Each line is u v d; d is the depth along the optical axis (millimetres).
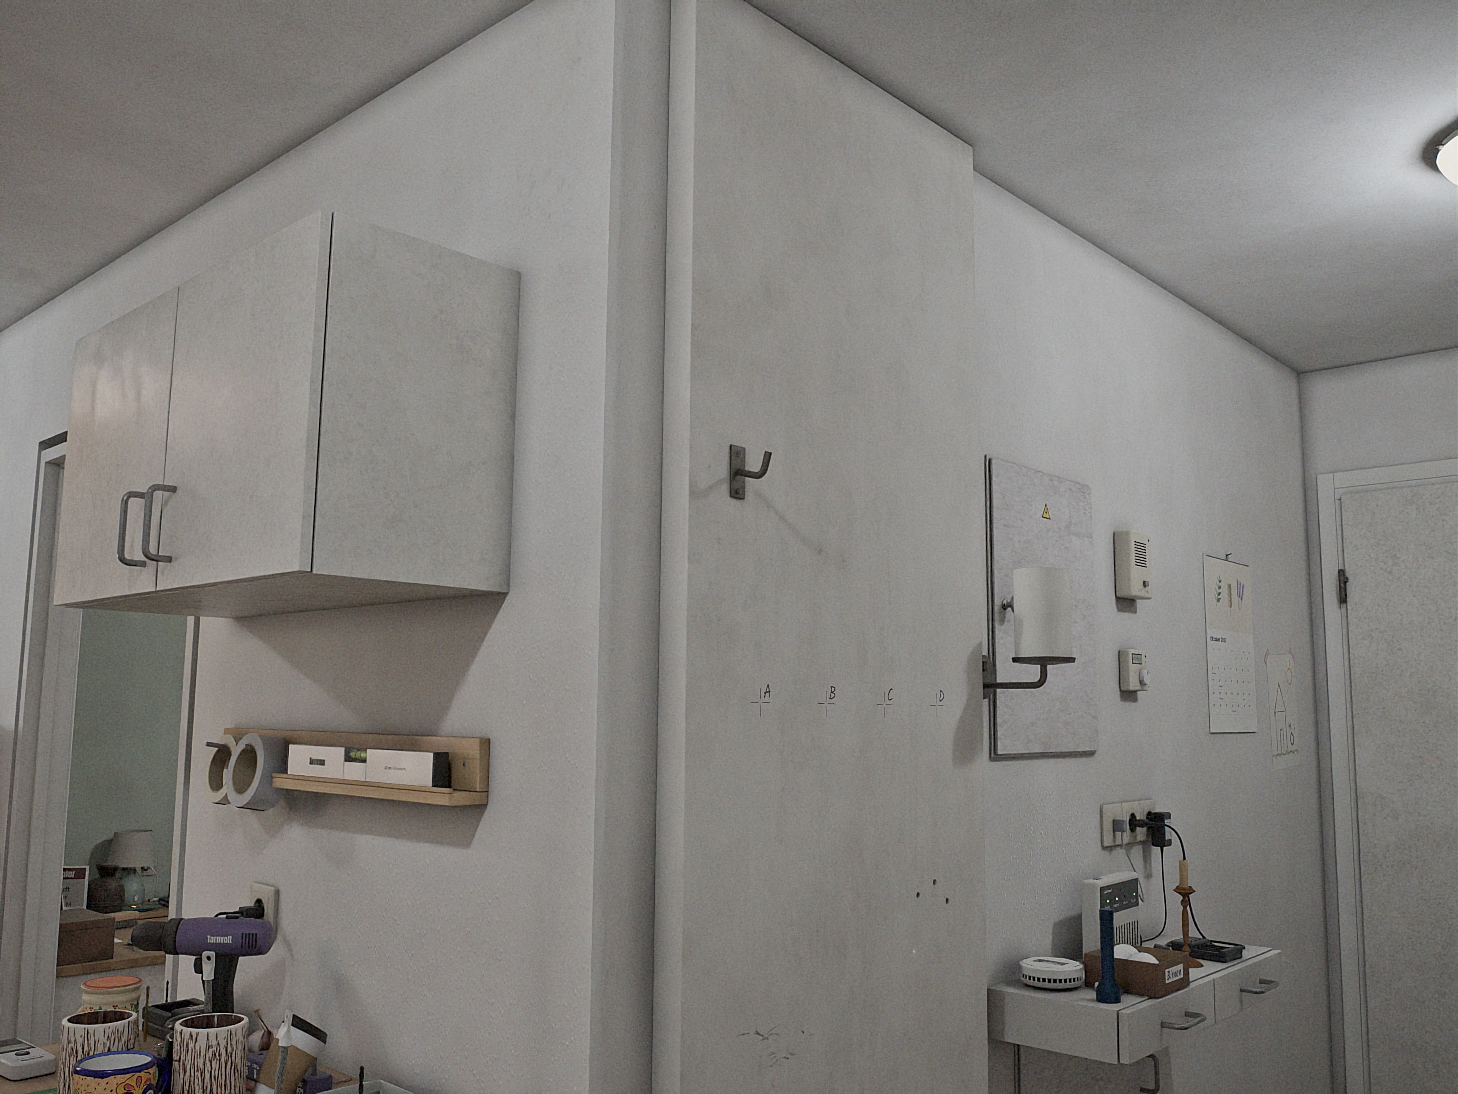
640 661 1528
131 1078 1429
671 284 1607
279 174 2209
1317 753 3397
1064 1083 2194
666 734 1526
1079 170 2240
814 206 1791
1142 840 2515
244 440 1524
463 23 1776
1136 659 2518
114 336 1869
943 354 2019
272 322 1506
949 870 1906
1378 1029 3204
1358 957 3274
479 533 1583
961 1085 1883
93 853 5200
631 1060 1462
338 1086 1695
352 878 1796
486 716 1616
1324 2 1694
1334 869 3347
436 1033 1618
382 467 1485
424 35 1809
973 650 2011
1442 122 2031
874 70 1898
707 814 1522
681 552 1542
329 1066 1787
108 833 5252
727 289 1633
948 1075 1859
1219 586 2948
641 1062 1473
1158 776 2614
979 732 2004
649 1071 1481
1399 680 3262
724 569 1582
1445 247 2576
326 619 1924
